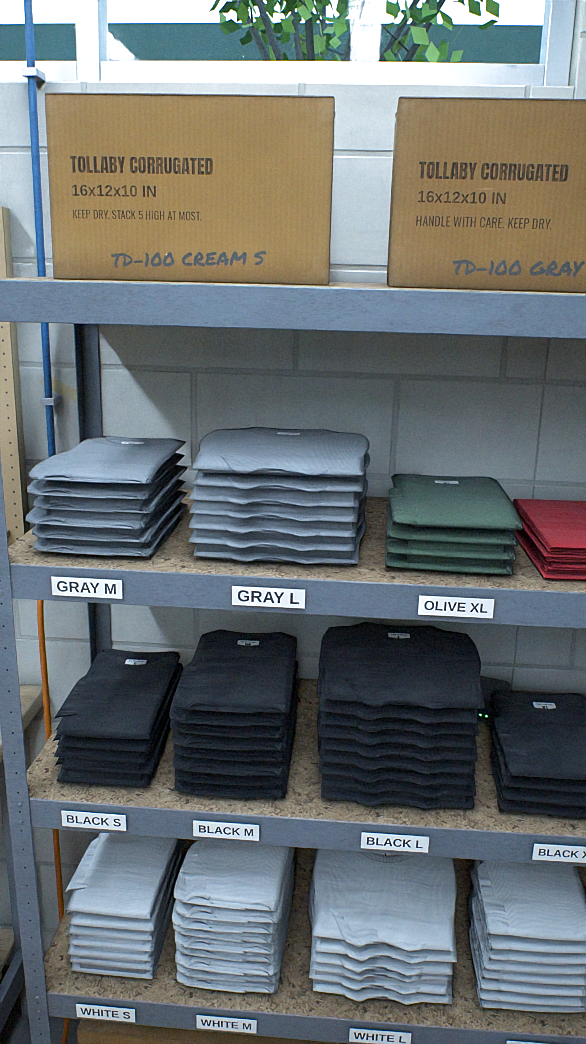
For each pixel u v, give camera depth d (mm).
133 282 1145
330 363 1646
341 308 1131
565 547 1247
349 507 1270
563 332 1117
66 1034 1934
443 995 1519
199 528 1292
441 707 1334
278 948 1534
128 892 1552
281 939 1578
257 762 1412
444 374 1635
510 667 1803
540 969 1472
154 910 1534
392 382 1647
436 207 1167
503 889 1549
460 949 1647
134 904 1527
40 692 1875
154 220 1197
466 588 1232
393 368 1639
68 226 1205
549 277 1178
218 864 1565
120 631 1851
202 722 1368
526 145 1133
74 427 1725
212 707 1366
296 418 1683
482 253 1177
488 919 1479
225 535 1298
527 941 1466
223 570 1273
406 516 1260
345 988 1530
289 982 1561
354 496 1285
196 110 1152
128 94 1150
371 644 1527
